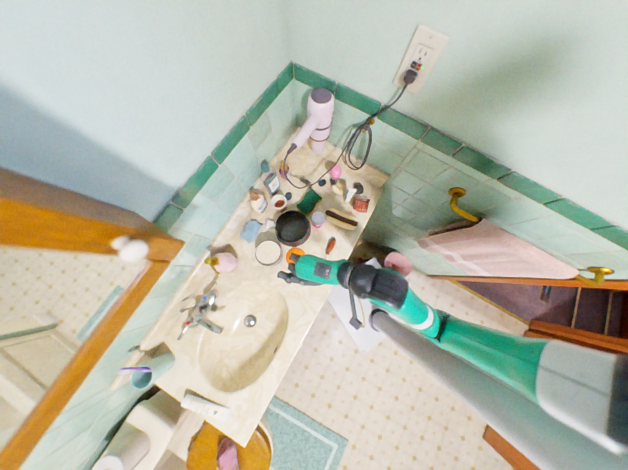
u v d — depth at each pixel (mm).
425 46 338
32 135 194
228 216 636
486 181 516
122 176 294
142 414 653
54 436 417
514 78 317
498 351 311
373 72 431
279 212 764
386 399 1333
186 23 264
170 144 338
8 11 150
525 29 266
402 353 1411
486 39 295
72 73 197
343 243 744
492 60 312
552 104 319
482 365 346
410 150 565
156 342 596
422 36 329
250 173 621
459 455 1263
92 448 584
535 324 1463
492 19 274
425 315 418
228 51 342
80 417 465
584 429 199
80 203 215
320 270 403
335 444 1245
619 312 1549
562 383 224
